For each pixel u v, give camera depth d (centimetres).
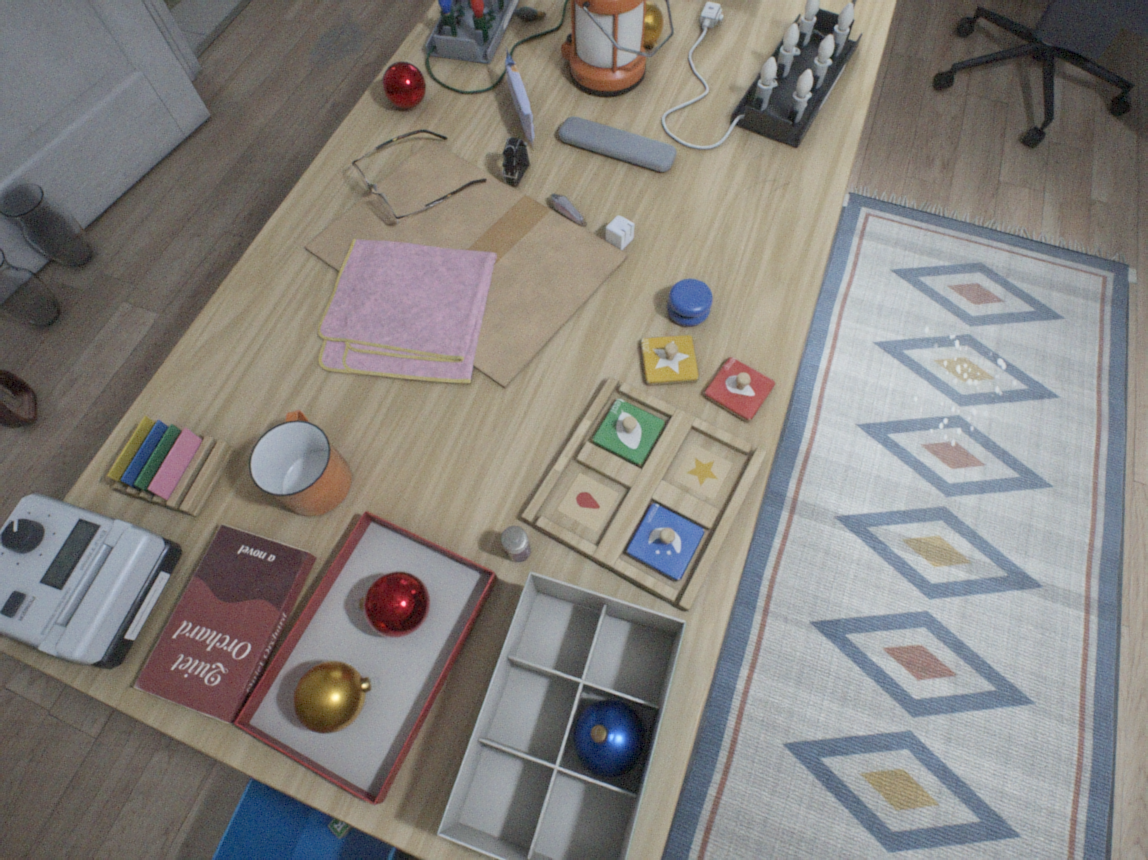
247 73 219.5
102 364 170.9
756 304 84.2
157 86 190.4
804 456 154.0
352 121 100.9
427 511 73.4
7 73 157.1
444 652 66.6
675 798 60.9
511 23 110.2
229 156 202.6
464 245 89.0
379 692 65.1
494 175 95.1
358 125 100.5
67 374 169.9
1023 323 168.0
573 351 81.9
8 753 131.2
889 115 202.5
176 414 79.6
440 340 81.7
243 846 106.8
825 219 90.0
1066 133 197.6
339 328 83.7
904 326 168.7
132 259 186.0
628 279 86.4
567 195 93.1
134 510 74.4
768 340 81.8
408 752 62.6
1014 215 184.2
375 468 75.9
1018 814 121.7
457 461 76.0
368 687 62.2
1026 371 162.1
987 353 164.7
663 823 59.9
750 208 91.1
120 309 178.5
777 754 127.4
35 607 62.9
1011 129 198.8
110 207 195.0
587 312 84.4
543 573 70.1
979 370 162.7
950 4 225.6
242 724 62.3
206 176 199.2
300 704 59.3
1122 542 143.4
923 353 165.1
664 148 93.9
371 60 220.4
